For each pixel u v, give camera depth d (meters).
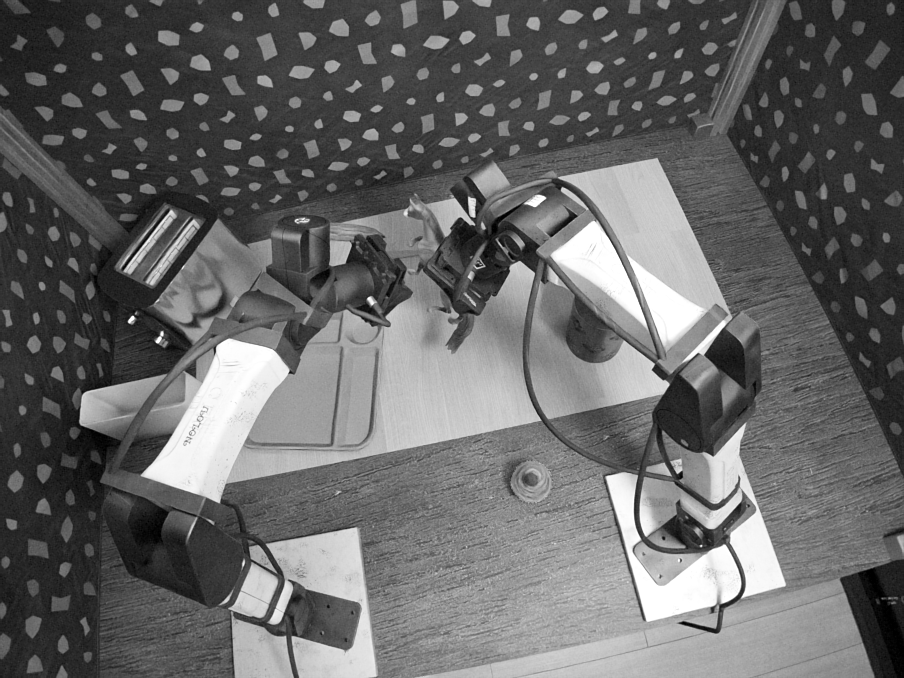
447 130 1.034
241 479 0.912
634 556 0.787
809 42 0.805
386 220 1.107
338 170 1.078
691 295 0.967
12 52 0.712
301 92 0.893
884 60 0.670
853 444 0.828
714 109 1.078
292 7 0.755
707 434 0.483
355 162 1.066
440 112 0.990
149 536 0.456
